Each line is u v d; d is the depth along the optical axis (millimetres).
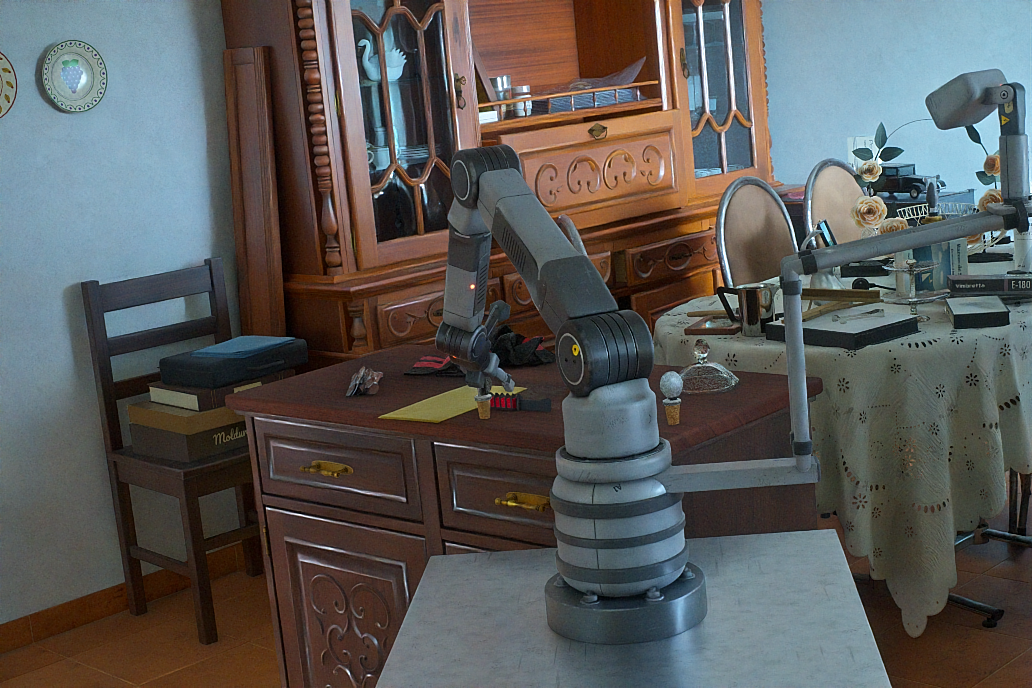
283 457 2962
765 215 4438
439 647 2003
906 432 3335
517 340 3066
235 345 4259
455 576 2266
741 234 4346
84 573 4375
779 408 2582
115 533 4436
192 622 4321
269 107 4435
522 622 2062
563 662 1916
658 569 1964
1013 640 3659
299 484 2946
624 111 5459
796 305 1897
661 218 5188
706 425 2439
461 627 2065
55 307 4263
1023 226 1860
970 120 1912
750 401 2552
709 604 2060
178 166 4501
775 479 1951
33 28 4164
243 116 4518
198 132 4540
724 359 3480
